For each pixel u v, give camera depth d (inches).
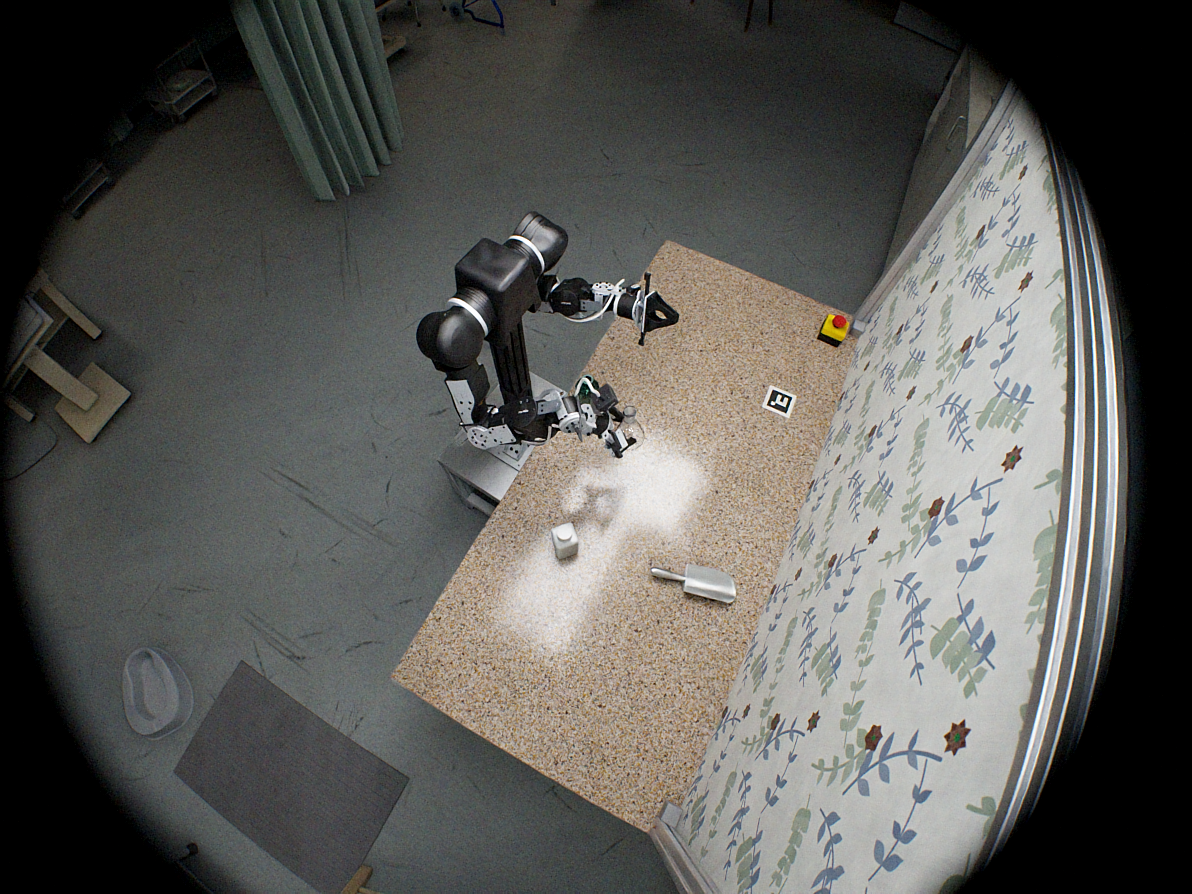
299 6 68.66
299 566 76.97
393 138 103.63
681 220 107.75
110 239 109.36
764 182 113.58
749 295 63.11
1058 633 11.94
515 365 48.87
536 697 44.32
